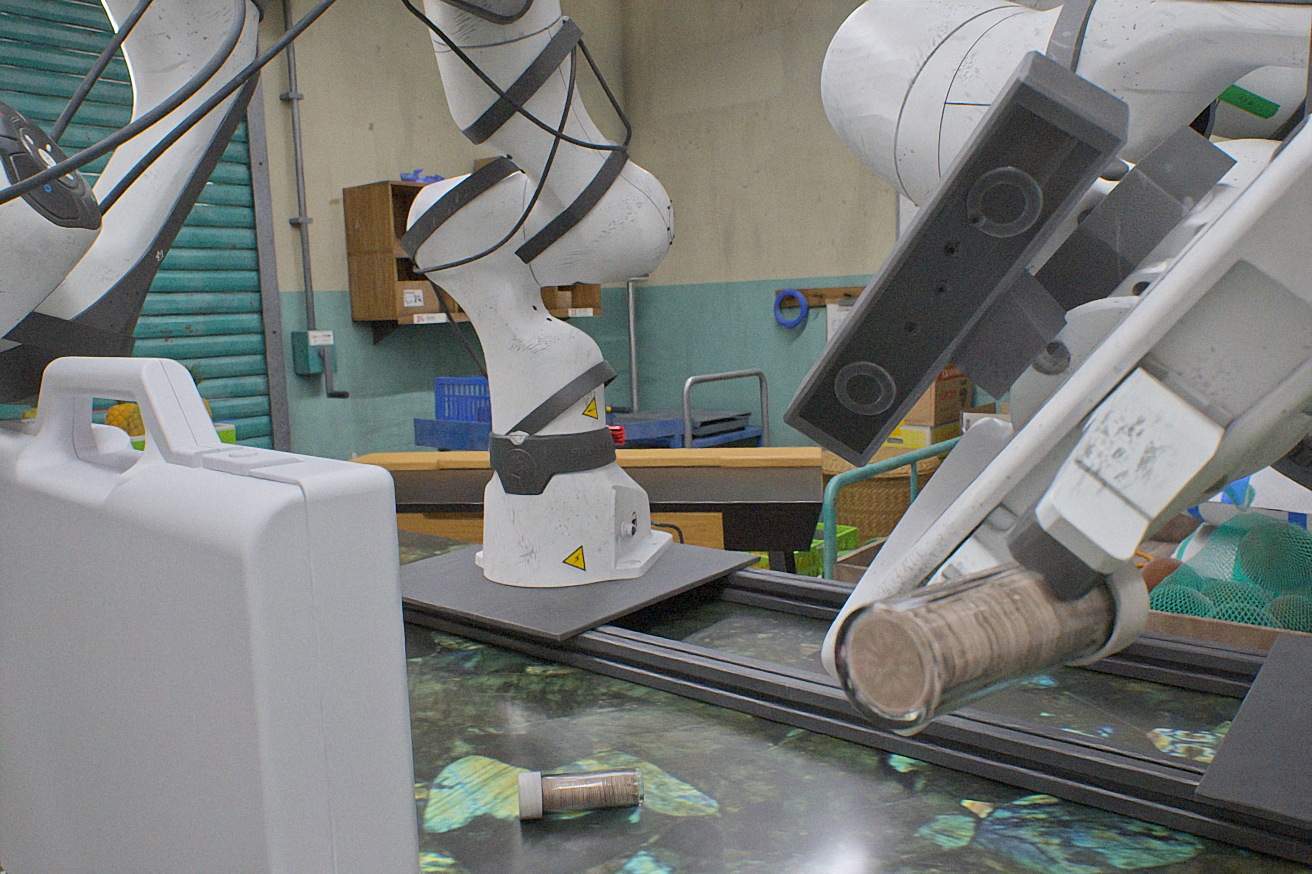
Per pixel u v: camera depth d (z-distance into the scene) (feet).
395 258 12.374
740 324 16.038
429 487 7.468
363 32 12.991
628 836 1.822
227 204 11.535
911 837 1.783
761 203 15.530
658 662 2.498
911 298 0.904
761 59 15.235
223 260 11.502
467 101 2.720
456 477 7.881
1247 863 1.665
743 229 15.794
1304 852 1.647
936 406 12.668
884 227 14.290
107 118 10.458
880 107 1.696
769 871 1.693
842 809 1.890
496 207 2.983
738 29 15.428
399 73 13.452
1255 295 0.651
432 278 3.140
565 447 3.041
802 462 7.789
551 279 3.079
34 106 9.926
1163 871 1.651
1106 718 2.249
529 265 3.028
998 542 0.818
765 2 15.078
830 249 14.871
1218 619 4.863
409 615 3.135
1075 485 0.626
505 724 2.338
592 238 2.941
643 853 1.764
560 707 2.426
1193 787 1.743
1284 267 0.614
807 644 2.807
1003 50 1.495
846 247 14.702
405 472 8.229
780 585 3.096
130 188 1.859
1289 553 5.408
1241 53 1.225
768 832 1.818
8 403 1.758
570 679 2.608
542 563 3.054
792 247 15.274
